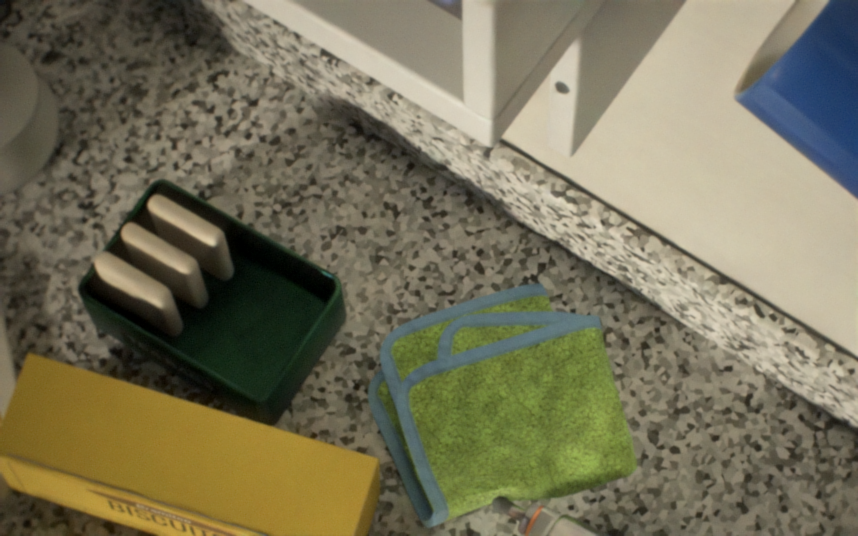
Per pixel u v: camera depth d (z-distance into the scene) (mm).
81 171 1091
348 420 1036
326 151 1098
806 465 1032
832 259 920
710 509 1022
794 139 679
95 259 1006
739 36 801
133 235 1010
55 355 1047
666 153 934
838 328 979
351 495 955
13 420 958
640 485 1026
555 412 1023
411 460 1024
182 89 1112
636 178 978
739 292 1003
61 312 1057
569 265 1074
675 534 1016
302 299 1059
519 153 1039
